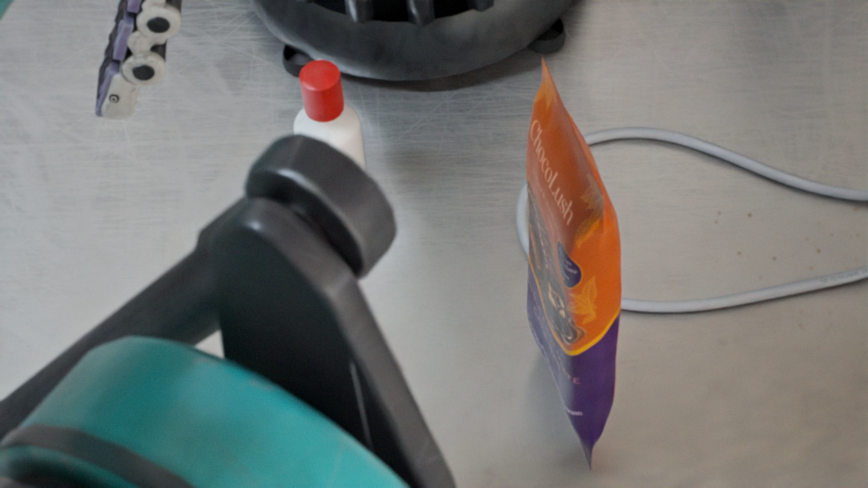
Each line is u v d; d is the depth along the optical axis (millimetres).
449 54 1226
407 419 409
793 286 1157
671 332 1154
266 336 411
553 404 1135
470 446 1125
